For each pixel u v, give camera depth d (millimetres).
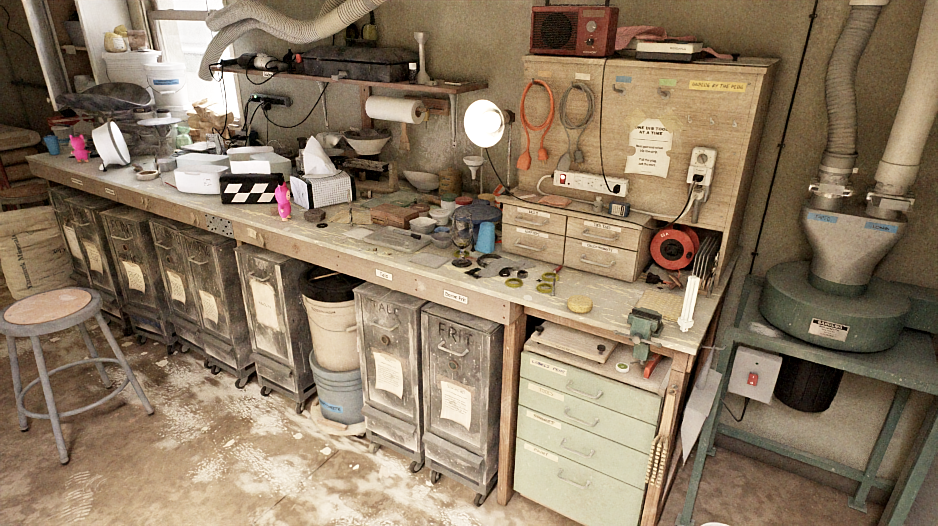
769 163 1908
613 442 1749
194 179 2516
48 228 3452
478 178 2565
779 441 2236
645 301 1619
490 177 2528
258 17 2562
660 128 1655
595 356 1708
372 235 2091
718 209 1649
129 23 3555
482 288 1718
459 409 1963
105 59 3333
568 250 1831
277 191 2192
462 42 2367
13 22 4381
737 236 1980
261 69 2767
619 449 1747
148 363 2906
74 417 2517
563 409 1811
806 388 1753
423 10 2412
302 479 2198
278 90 3063
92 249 2984
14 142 4179
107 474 2212
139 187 2647
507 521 2026
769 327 1738
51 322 2127
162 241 2686
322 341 2226
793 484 2199
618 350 1801
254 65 2766
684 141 1633
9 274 3343
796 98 1802
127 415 2533
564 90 1772
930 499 1643
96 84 3498
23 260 3354
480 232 1944
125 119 3277
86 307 2236
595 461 1816
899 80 1650
